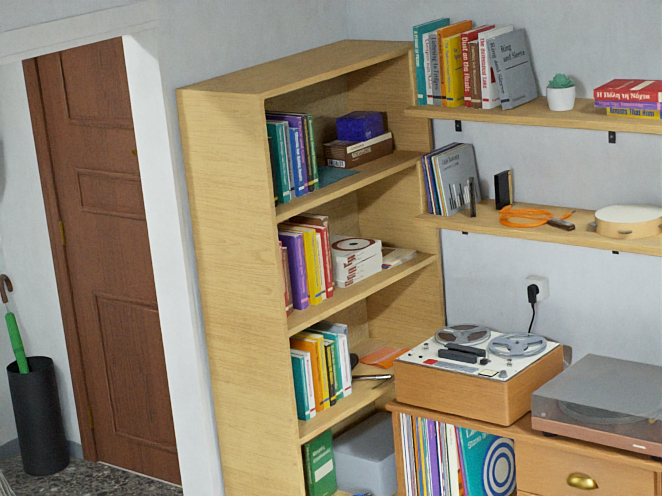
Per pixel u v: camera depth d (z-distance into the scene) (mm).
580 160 4225
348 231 4720
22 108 5799
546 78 4216
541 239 4068
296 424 4115
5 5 3535
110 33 3809
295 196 4121
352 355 4633
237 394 4219
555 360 4292
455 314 4693
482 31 4158
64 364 6127
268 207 3915
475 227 4202
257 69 4195
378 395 4431
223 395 4259
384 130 4579
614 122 3816
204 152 4009
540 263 4422
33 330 6197
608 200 4204
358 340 4837
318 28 4509
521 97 4121
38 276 6061
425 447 4385
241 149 3915
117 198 5582
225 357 4204
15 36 3555
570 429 3972
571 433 3974
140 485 5925
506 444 4469
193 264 4181
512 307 4539
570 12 4102
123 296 5729
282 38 4378
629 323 4282
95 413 6090
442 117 4161
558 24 4138
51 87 5647
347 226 4713
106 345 5896
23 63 5690
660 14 3929
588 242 3972
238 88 3927
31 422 6019
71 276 5919
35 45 3609
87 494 5890
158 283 4236
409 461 4451
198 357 4234
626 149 4118
